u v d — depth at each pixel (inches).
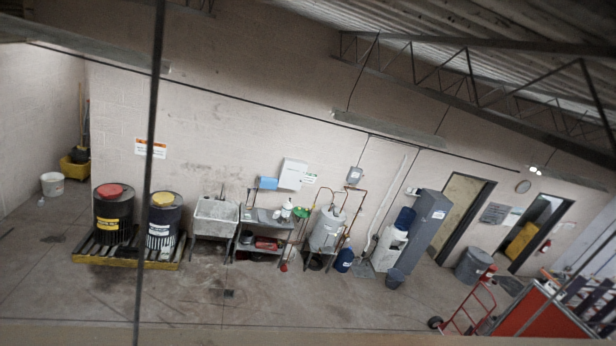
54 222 158.53
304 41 137.13
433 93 62.26
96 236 146.02
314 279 180.38
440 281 219.16
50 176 177.46
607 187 227.43
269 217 167.60
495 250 240.45
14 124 145.65
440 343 65.25
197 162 156.83
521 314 122.94
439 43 65.00
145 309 130.91
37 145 166.63
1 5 92.78
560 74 65.37
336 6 71.90
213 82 138.71
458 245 229.25
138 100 136.64
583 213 237.87
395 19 62.44
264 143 158.44
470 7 39.75
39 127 165.12
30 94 152.80
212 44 130.97
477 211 213.63
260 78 141.64
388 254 198.57
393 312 175.89
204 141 151.88
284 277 174.18
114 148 145.40
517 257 260.64
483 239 231.18
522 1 32.93
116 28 121.68
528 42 43.46
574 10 27.44
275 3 116.14
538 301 117.78
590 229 245.05
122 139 143.96
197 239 180.32
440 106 166.70
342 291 178.53
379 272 206.34
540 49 41.48
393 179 186.13
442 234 237.56
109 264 144.80
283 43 135.93
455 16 47.56
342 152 169.84
